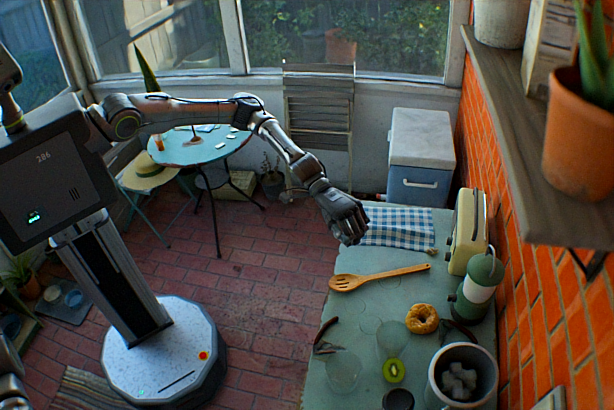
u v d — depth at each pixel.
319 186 1.024
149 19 3.278
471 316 0.865
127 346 1.544
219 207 2.622
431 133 1.756
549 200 0.360
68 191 0.871
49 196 0.840
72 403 1.544
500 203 1.045
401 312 0.953
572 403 0.418
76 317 1.959
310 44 2.060
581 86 0.360
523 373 0.639
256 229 2.436
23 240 0.837
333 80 2.082
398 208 1.245
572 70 0.359
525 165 0.408
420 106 2.103
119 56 2.388
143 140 2.816
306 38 2.041
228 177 2.211
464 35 0.794
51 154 0.797
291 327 1.887
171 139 1.989
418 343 0.879
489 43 0.715
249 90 2.312
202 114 1.100
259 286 2.098
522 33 0.678
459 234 0.963
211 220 2.529
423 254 1.092
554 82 0.322
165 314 1.633
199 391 1.444
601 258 0.425
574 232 0.323
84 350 1.797
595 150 0.303
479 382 0.728
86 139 0.843
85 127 0.828
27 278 2.028
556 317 0.551
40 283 2.167
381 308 0.968
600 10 0.308
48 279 2.193
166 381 1.423
